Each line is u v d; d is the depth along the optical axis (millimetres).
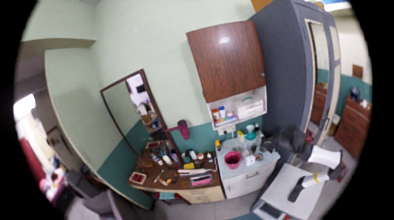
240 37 573
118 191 593
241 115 760
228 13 690
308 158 193
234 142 955
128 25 728
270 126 777
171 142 1011
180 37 769
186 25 738
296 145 263
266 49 593
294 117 443
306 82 313
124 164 910
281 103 577
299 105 391
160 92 906
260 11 459
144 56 817
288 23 299
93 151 594
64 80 444
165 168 979
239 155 685
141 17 710
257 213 441
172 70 849
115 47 788
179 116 968
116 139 971
